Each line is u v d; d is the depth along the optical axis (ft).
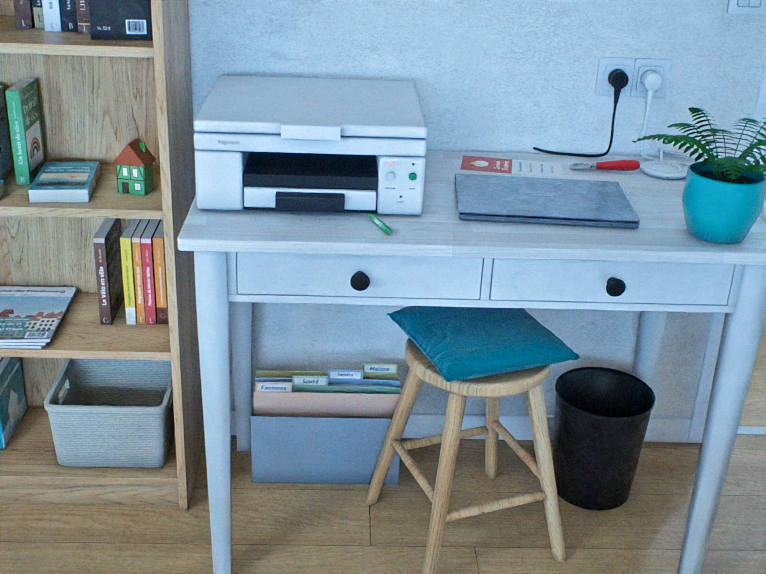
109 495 6.974
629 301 5.598
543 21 6.615
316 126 5.325
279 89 6.113
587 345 7.679
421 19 6.584
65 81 6.584
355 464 7.275
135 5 5.715
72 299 7.057
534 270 5.497
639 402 7.281
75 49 5.608
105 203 6.112
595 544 6.828
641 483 7.510
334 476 7.314
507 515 7.085
